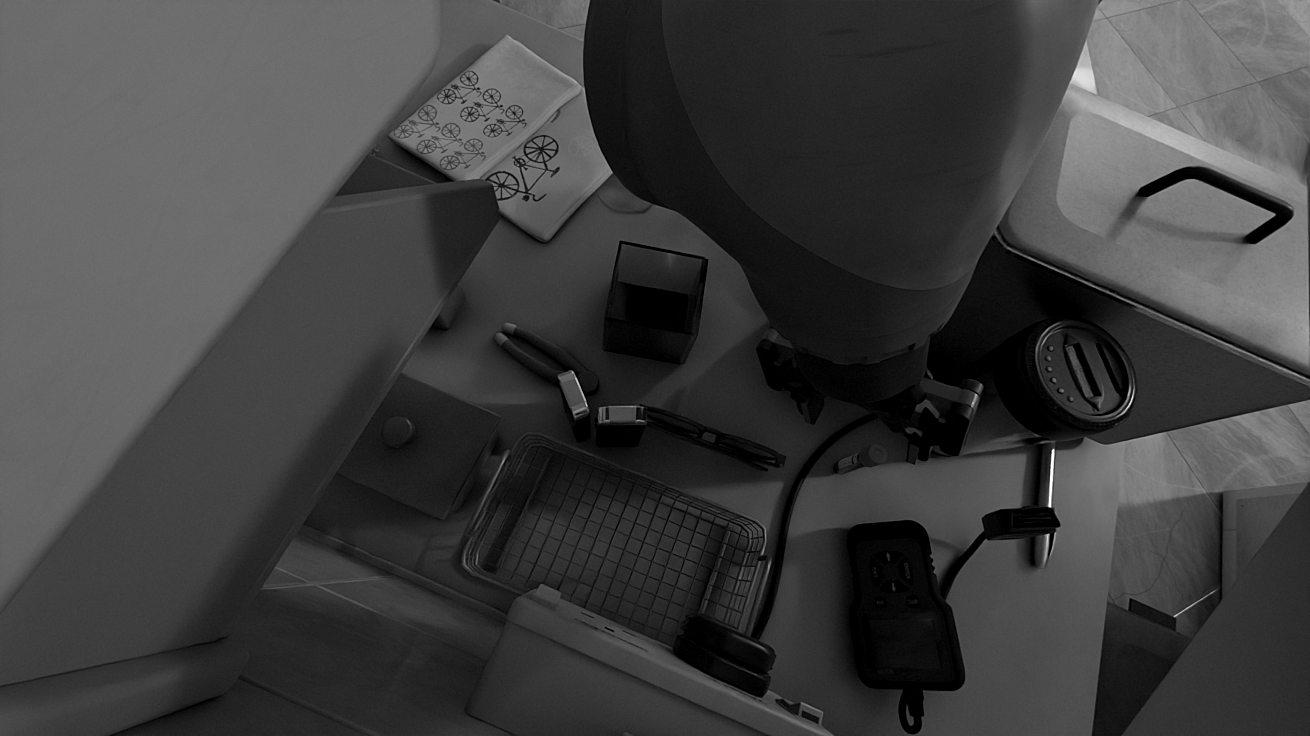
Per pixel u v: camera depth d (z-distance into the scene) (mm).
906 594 461
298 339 128
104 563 103
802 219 171
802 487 520
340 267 132
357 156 105
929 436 368
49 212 61
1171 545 1514
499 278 545
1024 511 432
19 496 71
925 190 155
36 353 66
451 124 578
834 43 130
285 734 145
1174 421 482
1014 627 505
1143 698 938
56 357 69
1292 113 2171
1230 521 1529
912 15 121
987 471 551
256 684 167
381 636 265
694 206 194
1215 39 2253
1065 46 135
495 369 516
